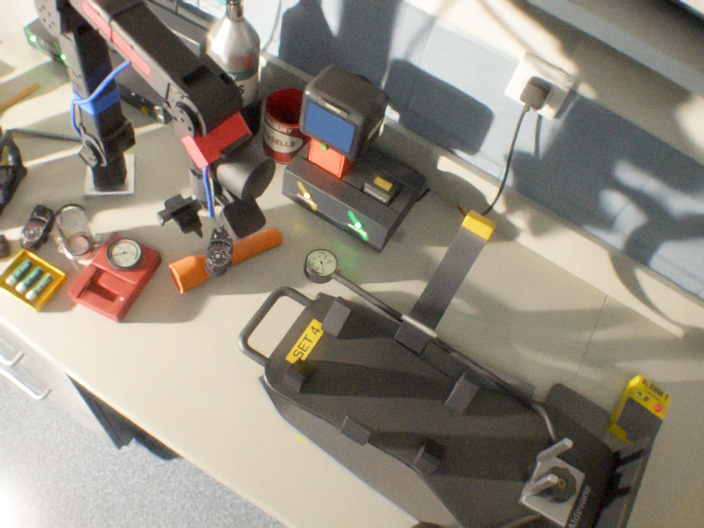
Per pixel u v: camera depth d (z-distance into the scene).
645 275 1.059
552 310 1.104
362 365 0.945
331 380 0.924
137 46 0.681
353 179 1.076
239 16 0.962
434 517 0.858
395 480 0.880
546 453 0.867
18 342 1.124
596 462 0.929
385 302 1.052
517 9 0.849
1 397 1.674
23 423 1.652
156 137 1.141
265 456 0.888
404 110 1.103
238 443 0.890
